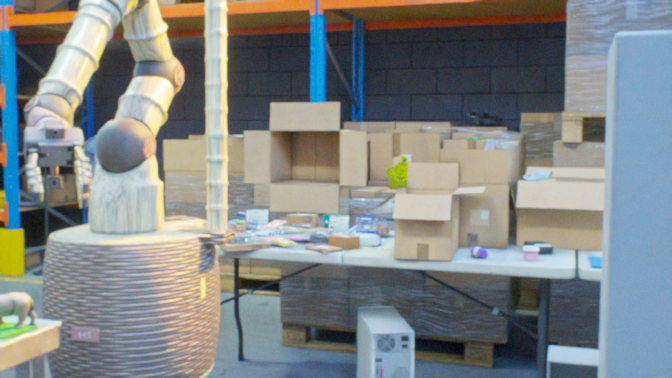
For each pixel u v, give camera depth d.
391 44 6.296
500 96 6.032
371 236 3.175
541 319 2.843
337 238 3.092
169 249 1.484
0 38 6.045
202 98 6.912
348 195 3.971
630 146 0.395
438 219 2.748
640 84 0.391
